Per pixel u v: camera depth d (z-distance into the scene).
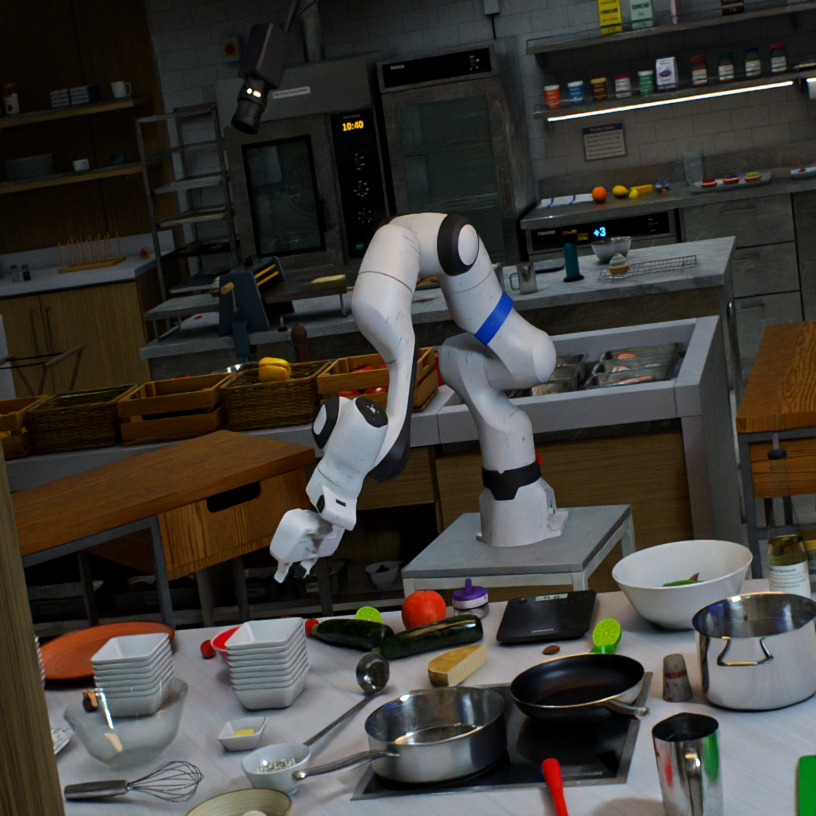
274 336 7.468
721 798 2.508
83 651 3.676
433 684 3.182
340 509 3.262
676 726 2.562
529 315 7.259
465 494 5.341
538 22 9.922
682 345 5.848
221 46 10.336
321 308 7.839
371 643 3.396
